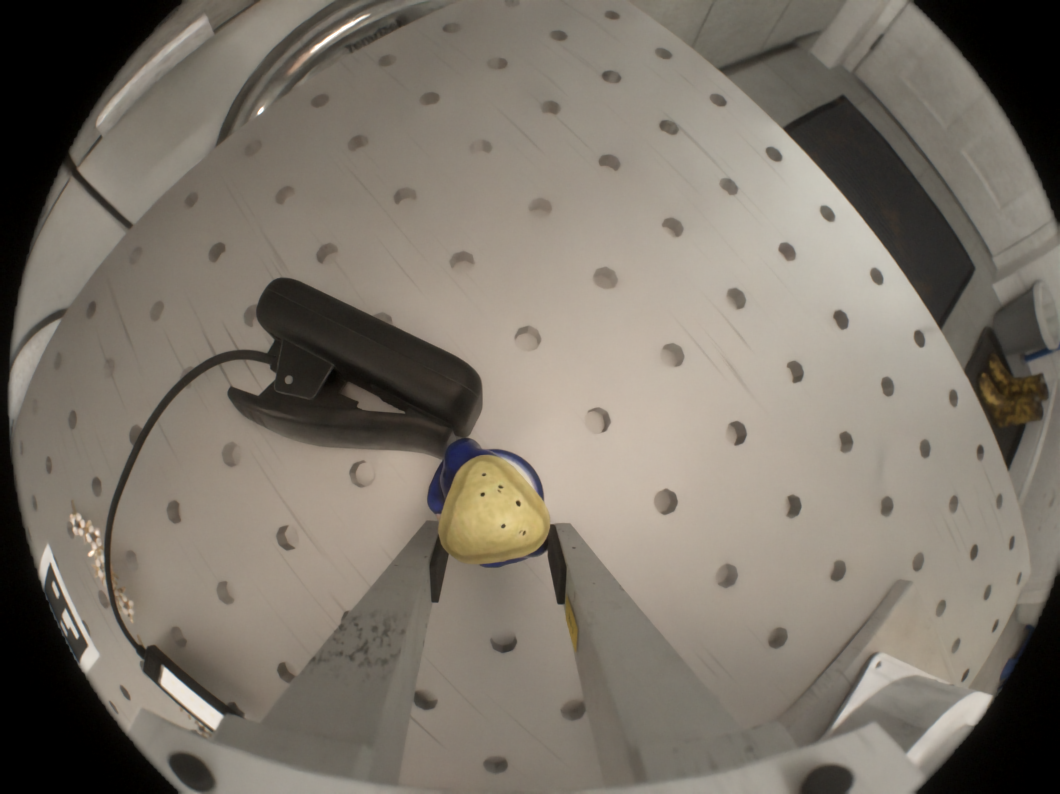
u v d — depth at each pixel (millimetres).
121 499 212
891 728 172
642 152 273
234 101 360
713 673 230
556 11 289
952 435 267
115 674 188
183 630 206
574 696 223
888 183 1164
